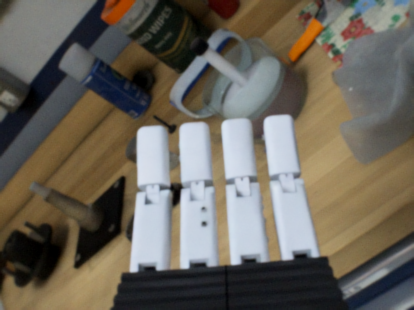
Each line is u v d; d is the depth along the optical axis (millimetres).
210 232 196
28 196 1379
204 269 165
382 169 468
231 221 200
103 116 1222
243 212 203
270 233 543
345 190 491
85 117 1219
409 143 458
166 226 201
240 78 624
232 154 220
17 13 1051
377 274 497
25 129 1260
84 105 1196
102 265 811
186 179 217
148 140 224
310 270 158
